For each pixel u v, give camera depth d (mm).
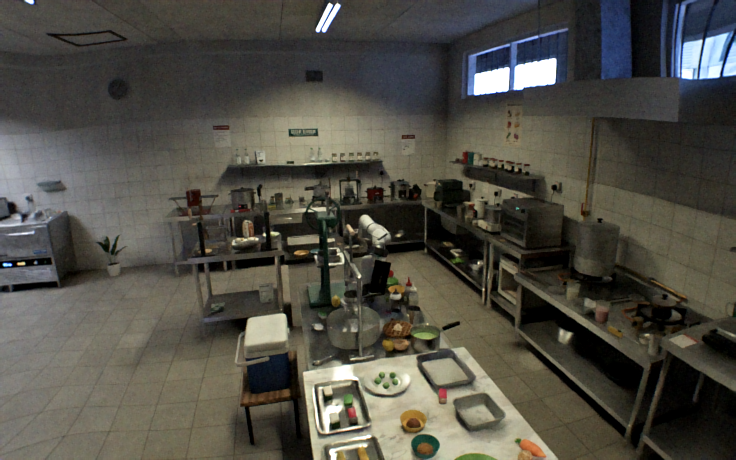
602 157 3311
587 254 3057
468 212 5060
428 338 2173
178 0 3256
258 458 2404
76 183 5251
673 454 1991
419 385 1755
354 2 3732
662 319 2403
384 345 2082
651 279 2865
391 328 2320
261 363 2443
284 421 2727
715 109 1854
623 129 3056
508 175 4275
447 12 4152
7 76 4723
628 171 3052
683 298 2567
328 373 1849
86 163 5228
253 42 5385
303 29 4842
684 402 2396
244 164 5726
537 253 3551
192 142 5509
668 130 2624
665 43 2557
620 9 2630
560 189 3854
